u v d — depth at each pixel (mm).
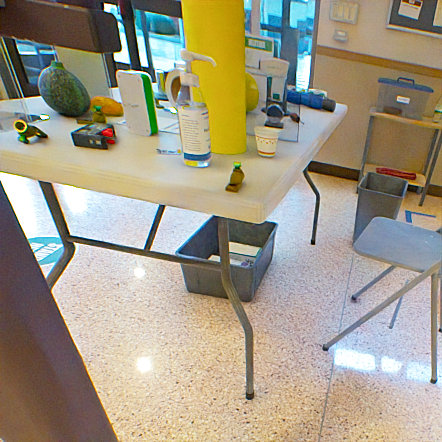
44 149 627
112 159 641
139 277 1591
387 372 1359
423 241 1277
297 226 2284
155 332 1335
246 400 1155
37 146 634
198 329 1384
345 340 1469
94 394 455
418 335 1573
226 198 596
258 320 1484
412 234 1313
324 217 2472
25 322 324
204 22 633
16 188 2090
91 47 262
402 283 1915
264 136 767
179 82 978
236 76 704
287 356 1343
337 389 1253
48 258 1596
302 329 1482
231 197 597
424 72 2712
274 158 810
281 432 1082
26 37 255
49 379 365
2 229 290
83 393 428
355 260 2040
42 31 254
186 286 1540
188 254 1532
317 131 1131
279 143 929
